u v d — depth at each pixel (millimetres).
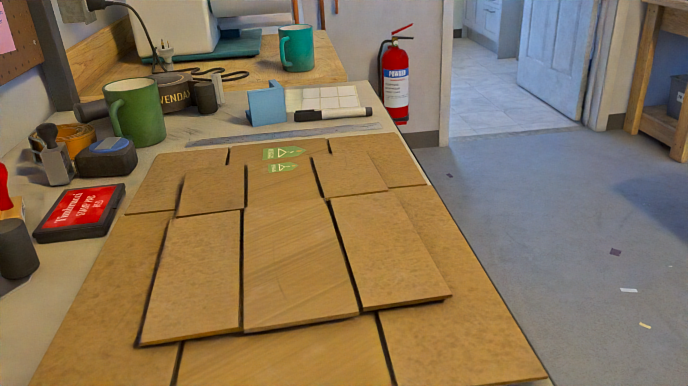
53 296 494
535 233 2198
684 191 2455
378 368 376
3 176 597
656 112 3017
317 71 1205
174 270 480
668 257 2001
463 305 434
